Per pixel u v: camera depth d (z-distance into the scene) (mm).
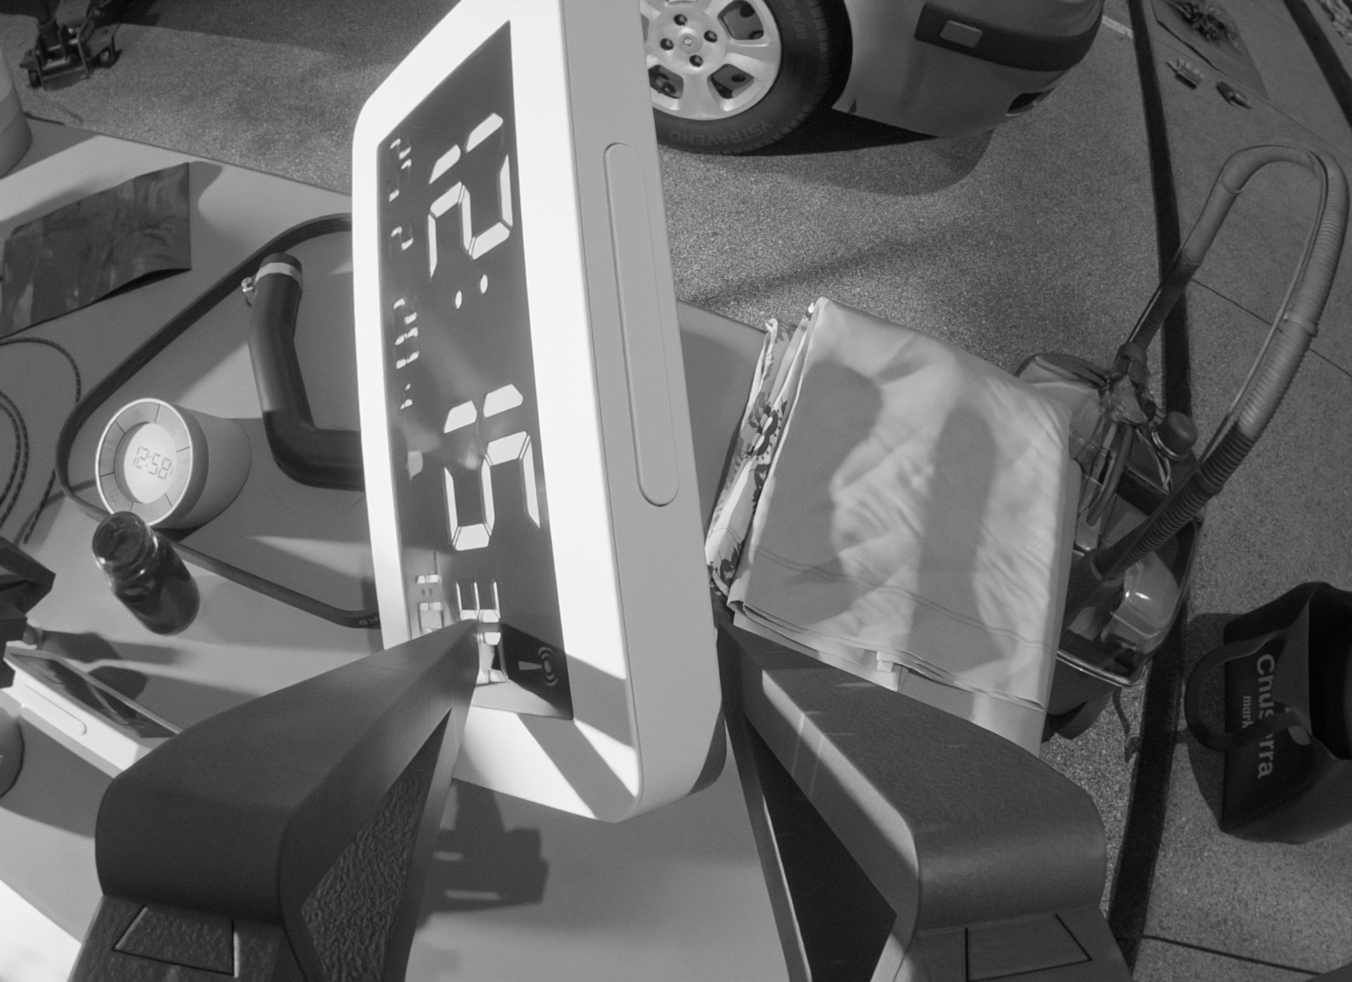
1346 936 1120
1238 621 1339
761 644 131
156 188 667
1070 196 2071
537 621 133
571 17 120
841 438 605
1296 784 1070
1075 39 1489
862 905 106
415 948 438
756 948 465
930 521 577
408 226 157
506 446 136
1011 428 631
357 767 86
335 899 100
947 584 561
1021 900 71
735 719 134
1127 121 2364
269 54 1953
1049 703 1261
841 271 1776
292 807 70
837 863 111
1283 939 1114
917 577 555
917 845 71
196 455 485
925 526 574
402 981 100
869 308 1736
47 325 594
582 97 120
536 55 123
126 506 482
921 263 1829
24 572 336
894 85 1579
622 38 127
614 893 470
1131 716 1387
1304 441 1656
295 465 539
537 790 136
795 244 1796
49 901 403
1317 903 1148
